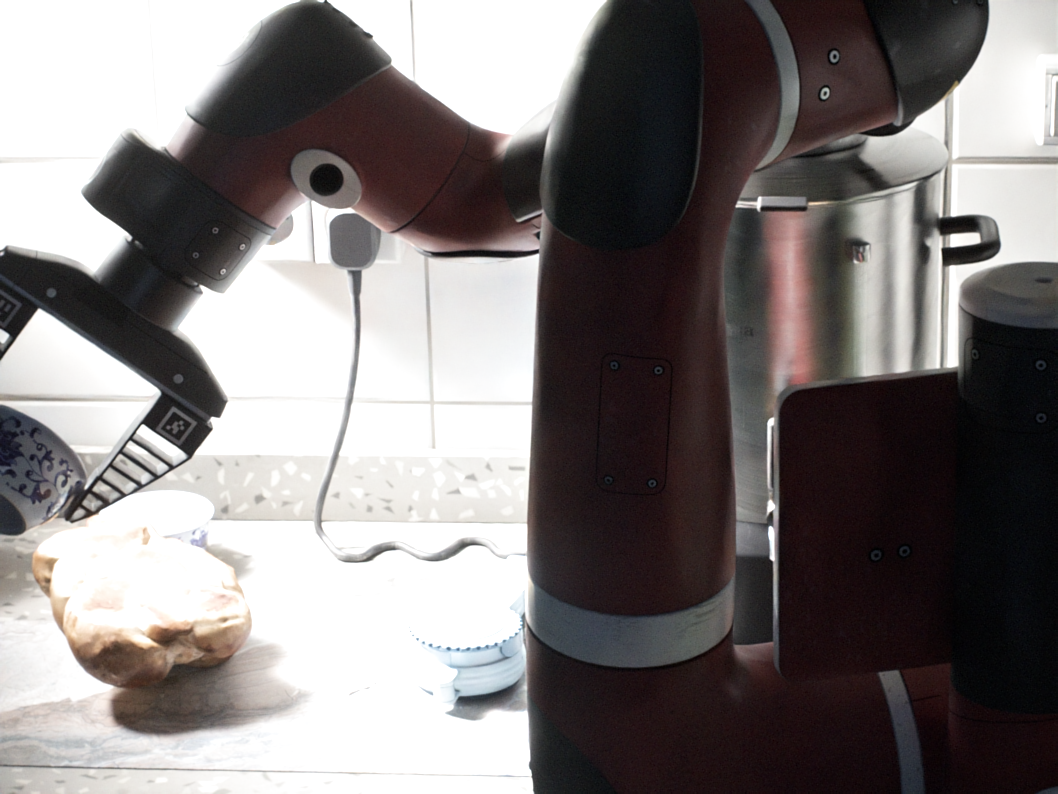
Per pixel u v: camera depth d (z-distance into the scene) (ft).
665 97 4.556
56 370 7.911
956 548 4.990
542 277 4.810
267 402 7.890
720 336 4.760
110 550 7.249
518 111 7.548
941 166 6.656
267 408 7.896
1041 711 4.963
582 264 4.701
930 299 6.760
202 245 5.814
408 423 7.875
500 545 7.781
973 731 5.030
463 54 7.508
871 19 4.732
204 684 7.045
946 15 4.807
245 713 6.897
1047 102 7.313
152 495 7.775
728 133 4.593
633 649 4.941
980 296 4.789
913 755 5.161
